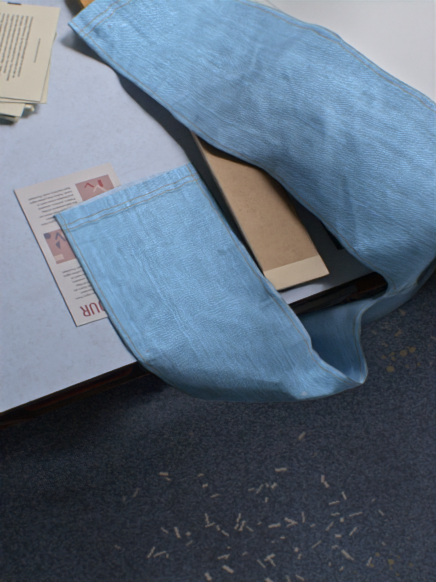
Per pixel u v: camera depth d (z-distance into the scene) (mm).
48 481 1358
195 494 1366
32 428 1379
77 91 659
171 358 612
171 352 609
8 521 1338
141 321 608
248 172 623
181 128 655
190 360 616
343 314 636
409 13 583
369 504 1377
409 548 1362
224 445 1389
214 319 613
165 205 635
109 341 608
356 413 1415
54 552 1330
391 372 1437
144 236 626
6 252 621
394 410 1420
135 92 661
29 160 641
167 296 615
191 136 654
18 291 614
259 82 579
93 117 654
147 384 1408
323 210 589
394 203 554
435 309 1471
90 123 652
